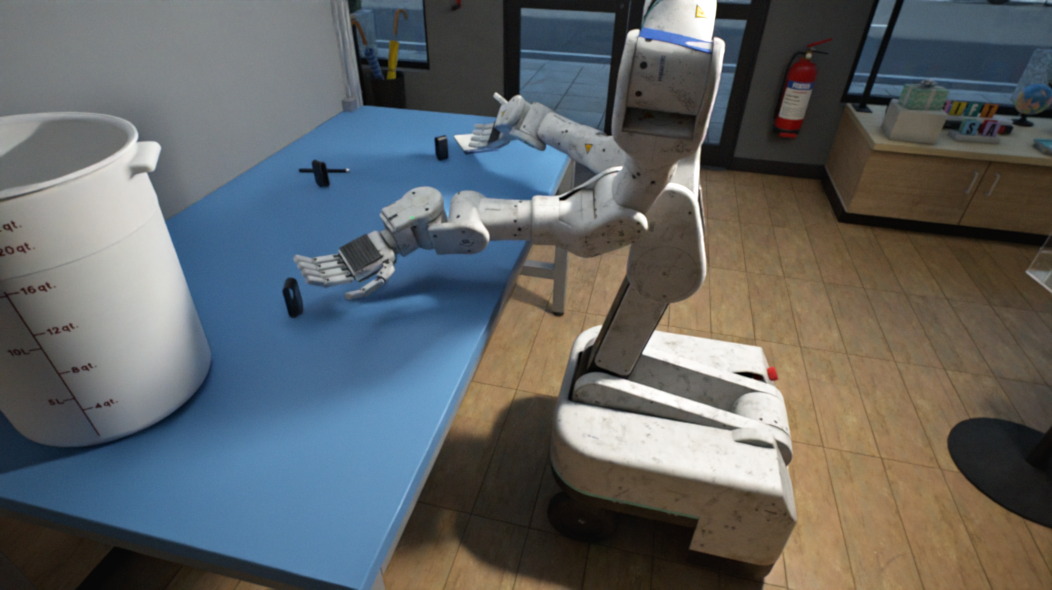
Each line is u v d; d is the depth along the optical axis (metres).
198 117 1.386
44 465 0.767
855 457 1.769
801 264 2.696
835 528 1.569
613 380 1.391
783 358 2.145
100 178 0.655
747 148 3.513
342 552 0.671
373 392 0.886
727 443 1.324
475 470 1.712
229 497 0.730
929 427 1.873
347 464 0.774
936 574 1.465
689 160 1.057
